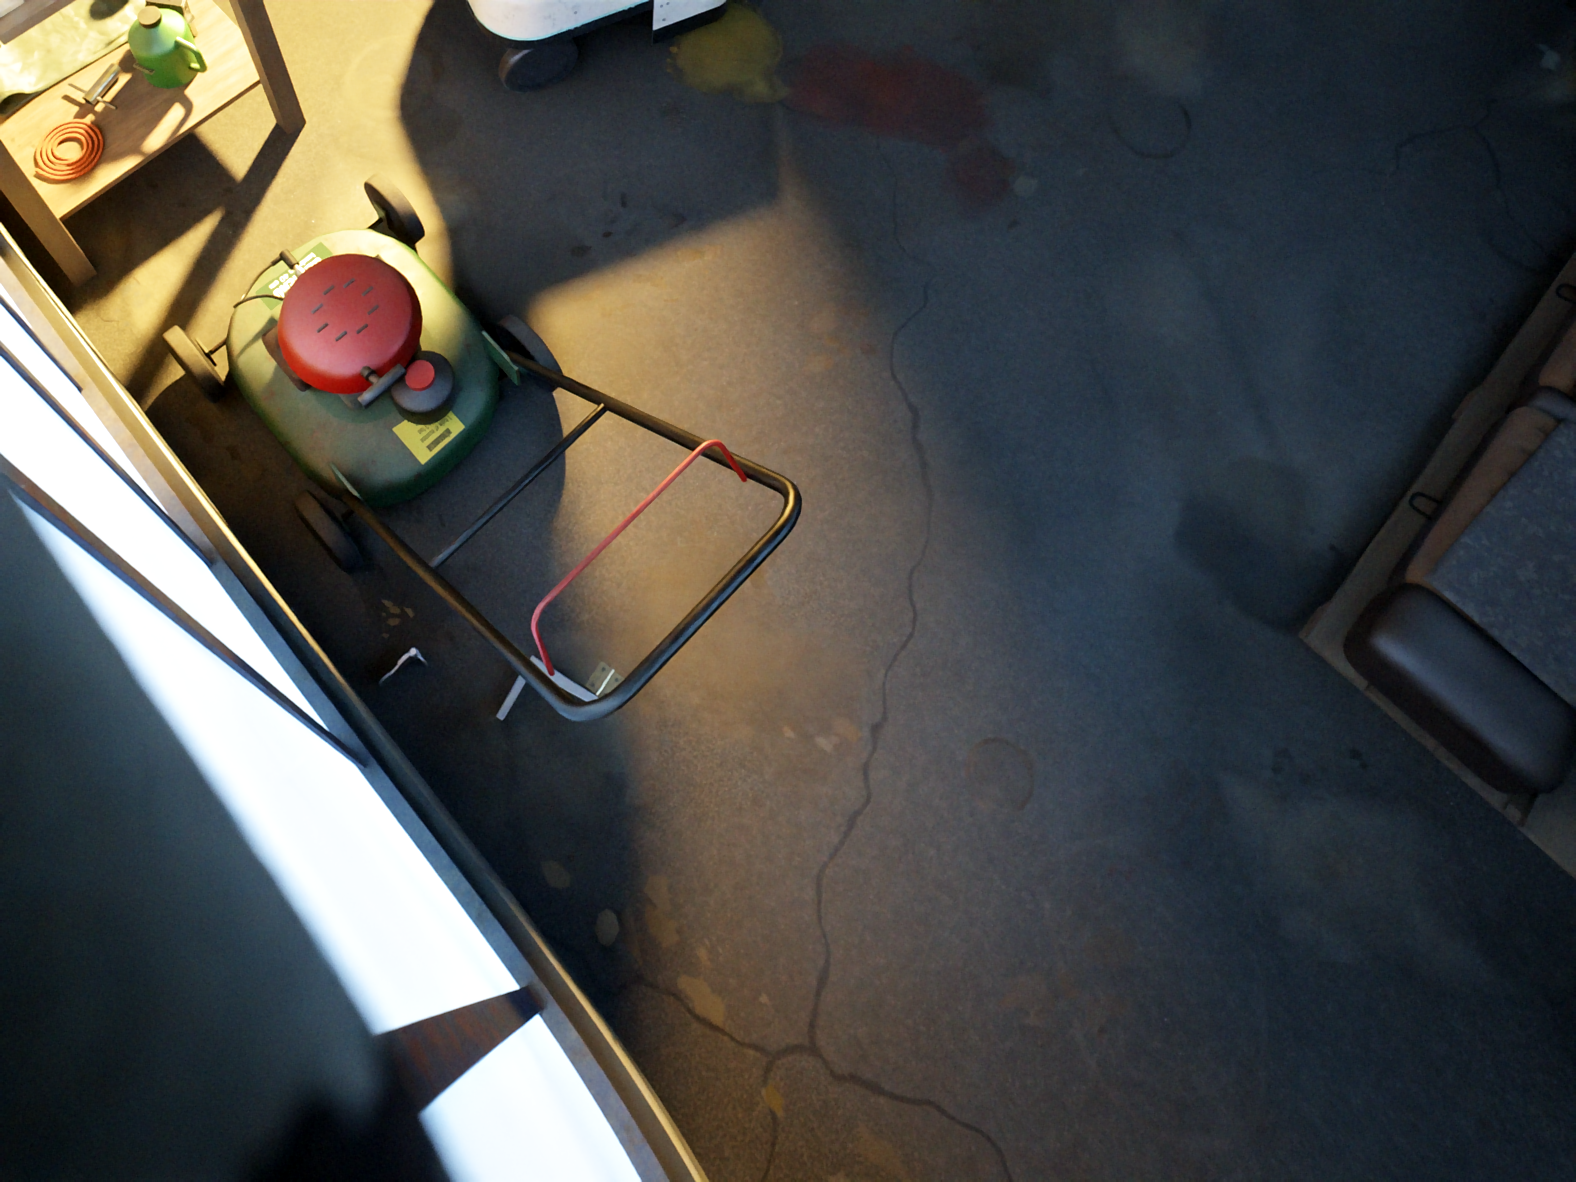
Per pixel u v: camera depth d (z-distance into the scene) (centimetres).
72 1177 6.3
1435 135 301.3
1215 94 307.9
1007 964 212.4
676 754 229.8
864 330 274.7
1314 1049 209.2
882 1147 200.9
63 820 7.3
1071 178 295.3
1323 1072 208.1
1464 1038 211.7
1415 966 215.0
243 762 81.4
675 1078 204.4
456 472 258.1
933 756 229.4
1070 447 260.7
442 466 249.3
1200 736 230.9
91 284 280.9
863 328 275.0
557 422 263.7
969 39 317.0
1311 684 235.7
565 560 248.6
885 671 237.4
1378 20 319.9
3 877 7.0
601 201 292.0
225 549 192.6
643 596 245.0
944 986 210.7
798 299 278.7
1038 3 323.1
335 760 149.8
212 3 301.3
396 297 243.0
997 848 221.3
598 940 214.0
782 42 316.5
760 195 292.8
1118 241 286.4
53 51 293.1
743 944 213.6
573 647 239.9
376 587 245.9
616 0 289.7
